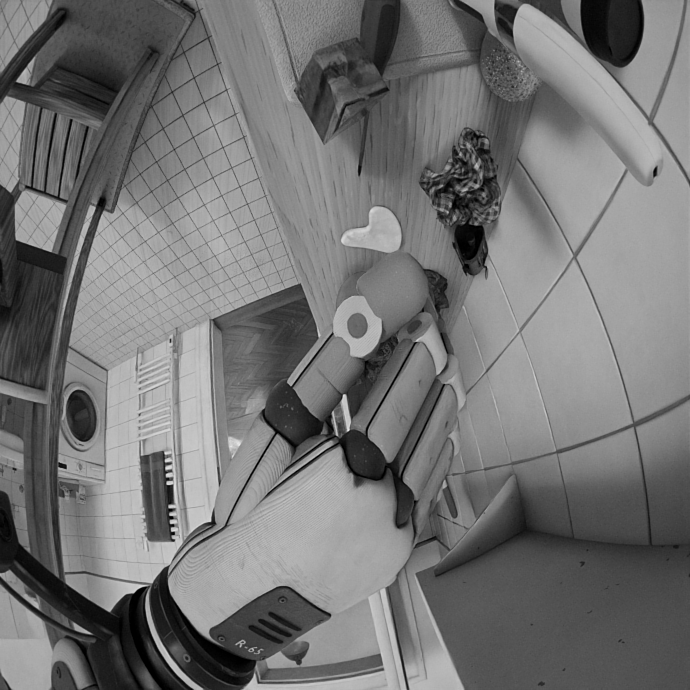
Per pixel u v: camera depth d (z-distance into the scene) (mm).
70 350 1523
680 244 84
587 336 221
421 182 266
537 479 358
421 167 260
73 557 1347
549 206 237
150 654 63
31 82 248
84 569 1423
